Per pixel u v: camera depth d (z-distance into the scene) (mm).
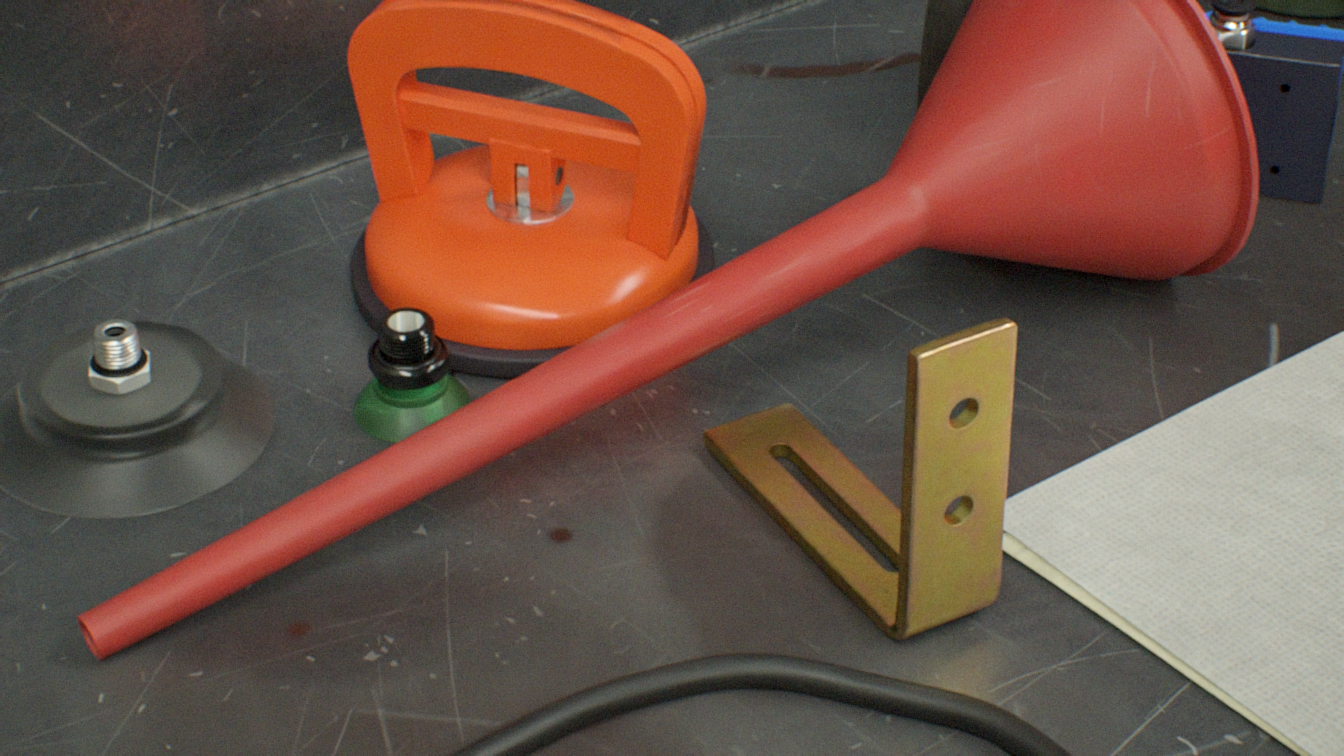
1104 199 859
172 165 944
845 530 811
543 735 743
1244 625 781
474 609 793
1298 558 804
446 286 883
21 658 779
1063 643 779
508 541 818
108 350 839
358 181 977
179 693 767
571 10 871
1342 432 851
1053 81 853
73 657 779
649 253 895
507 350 881
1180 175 854
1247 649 773
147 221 949
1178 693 763
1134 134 850
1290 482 832
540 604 795
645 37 867
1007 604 793
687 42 1053
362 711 760
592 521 825
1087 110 850
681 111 864
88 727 756
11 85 896
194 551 815
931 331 901
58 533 823
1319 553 805
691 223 916
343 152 983
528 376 821
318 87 964
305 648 781
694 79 870
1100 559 804
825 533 810
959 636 782
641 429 860
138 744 751
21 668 776
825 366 886
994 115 857
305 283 927
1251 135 852
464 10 874
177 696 766
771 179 976
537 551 814
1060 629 784
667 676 757
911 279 925
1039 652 777
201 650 781
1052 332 900
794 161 985
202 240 948
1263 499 825
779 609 792
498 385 880
